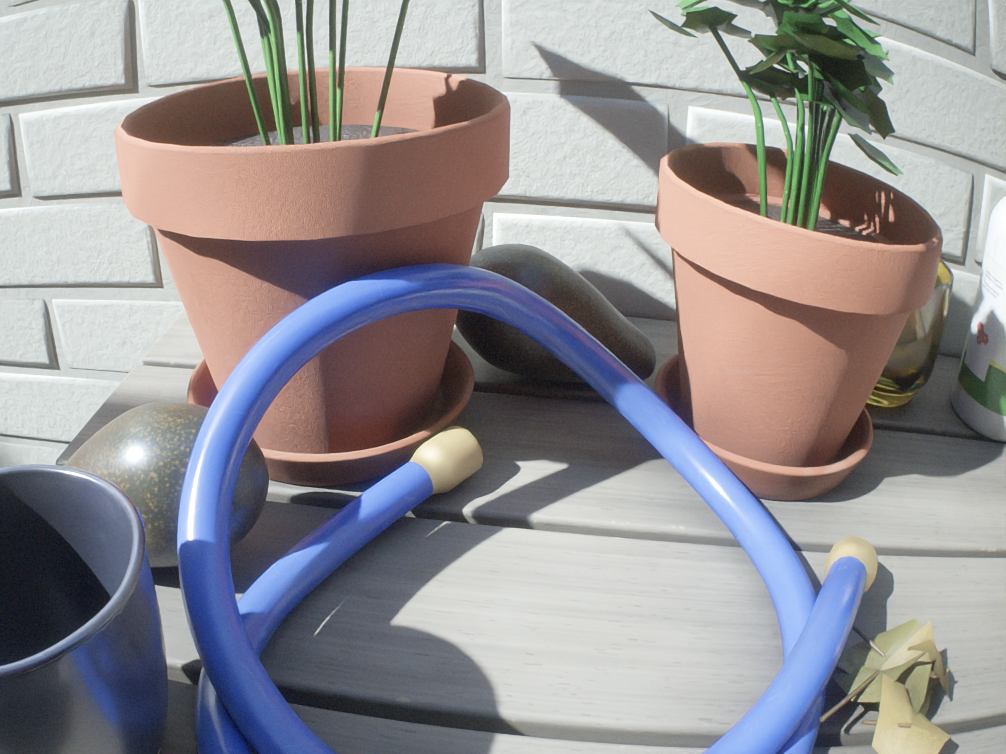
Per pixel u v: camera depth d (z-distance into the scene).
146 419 0.289
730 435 0.347
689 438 0.339
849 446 0.357
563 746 0.249
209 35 0.461
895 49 0.364
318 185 0.269
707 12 0.296
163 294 0.576
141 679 0.201
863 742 0.239
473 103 0.361
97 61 0.481
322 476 0.359
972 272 0.426
